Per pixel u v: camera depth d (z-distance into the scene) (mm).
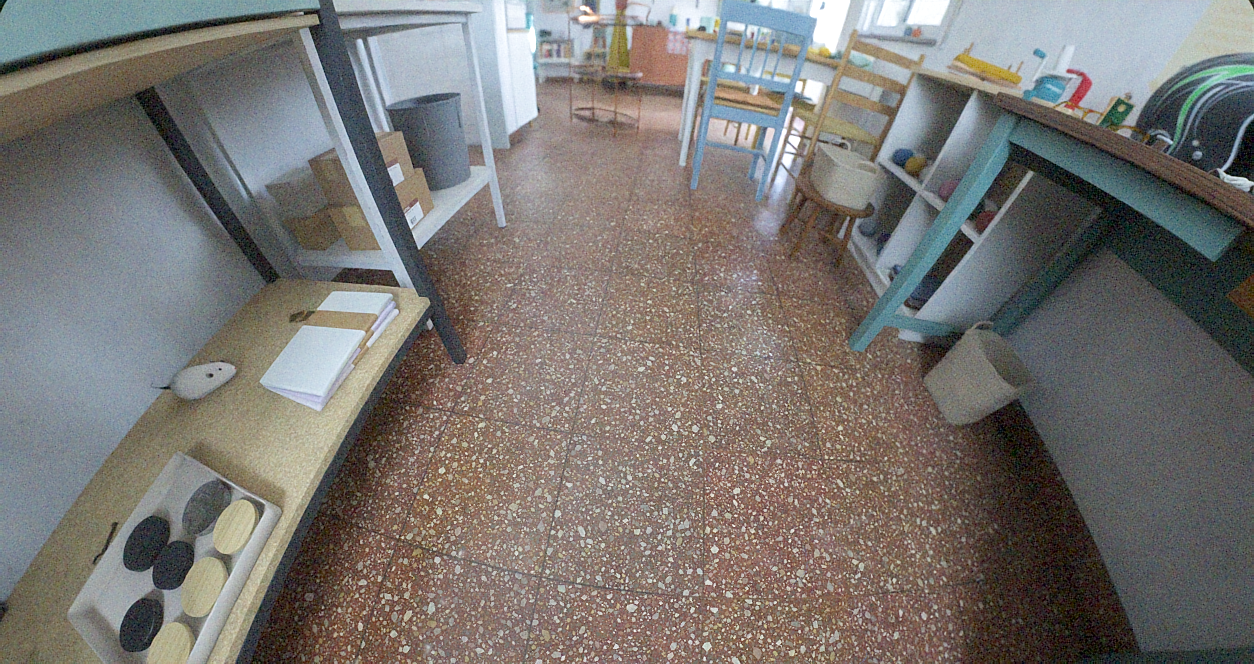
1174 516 300
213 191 457
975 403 695
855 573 537
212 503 306
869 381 869
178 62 193
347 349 488
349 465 613
